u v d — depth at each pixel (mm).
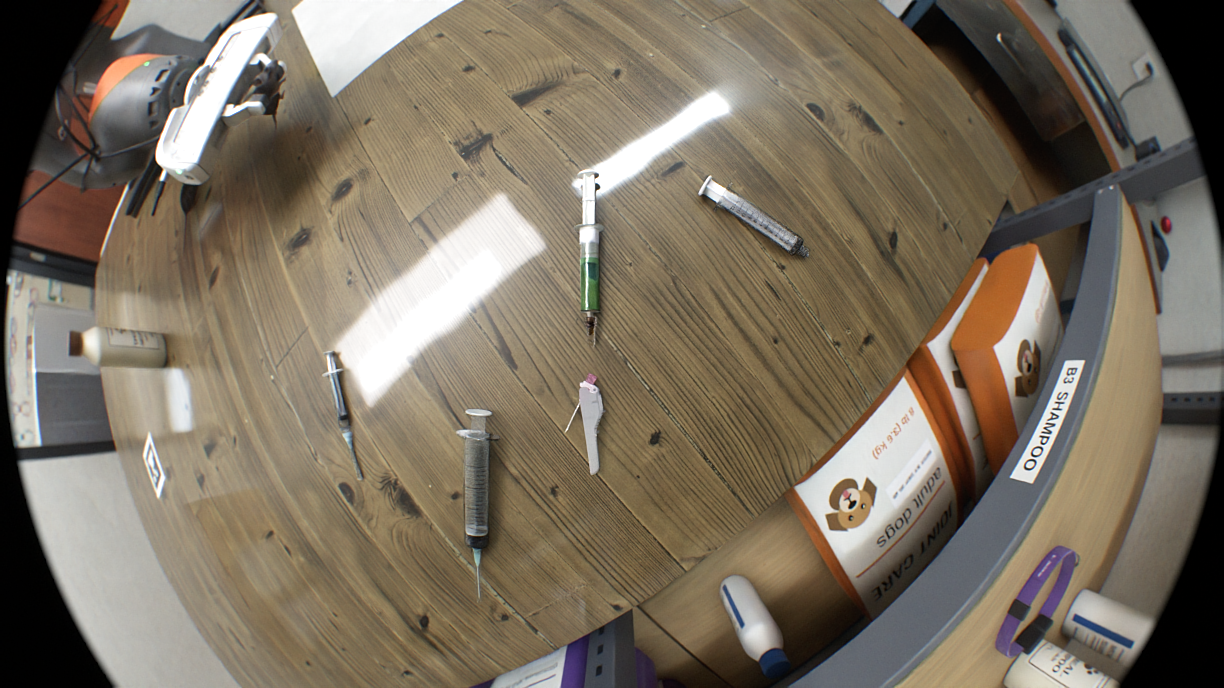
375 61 322
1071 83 218
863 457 426
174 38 186
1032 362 304
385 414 296
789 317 300
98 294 313
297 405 296
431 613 283
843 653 166
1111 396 126
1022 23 240
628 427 295
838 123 313
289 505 289
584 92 315
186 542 280
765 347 299
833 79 317
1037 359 304
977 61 607
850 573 420
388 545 288
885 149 311
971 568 140
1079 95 215
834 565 474
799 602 521
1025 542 122
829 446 293
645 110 313
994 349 317
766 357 298
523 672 398
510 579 286
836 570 474
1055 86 273
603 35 320
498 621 283
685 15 322
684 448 294
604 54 318
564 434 295
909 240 305
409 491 291
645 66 317
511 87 316
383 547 287
